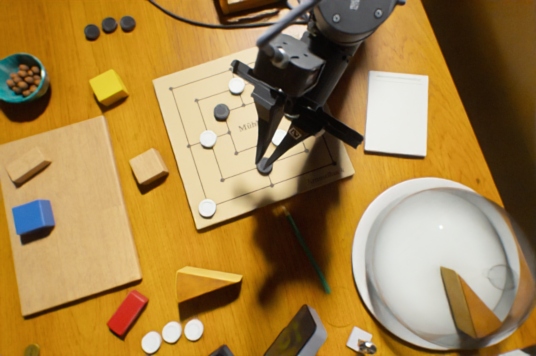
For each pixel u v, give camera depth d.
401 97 0.477
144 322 0.428
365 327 0.426
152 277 0.439
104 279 0.427
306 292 0.435
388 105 0.475
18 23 0.512
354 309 0.431
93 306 0.432
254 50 0.489
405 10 0.515
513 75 0.463
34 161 0.442
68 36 0.507
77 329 0.427
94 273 0.429
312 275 0.439
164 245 0.447
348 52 0.276
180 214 0.455
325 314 0.430
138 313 0.425
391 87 0.480
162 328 0.427
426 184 0.450
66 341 0.424
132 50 0.503
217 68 0.484
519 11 0.426
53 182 0.452
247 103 0.473
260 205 0.445
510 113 0.487
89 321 0.429
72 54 0.502
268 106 0.285
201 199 0.447
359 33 0.202
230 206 0.445
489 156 0.558
